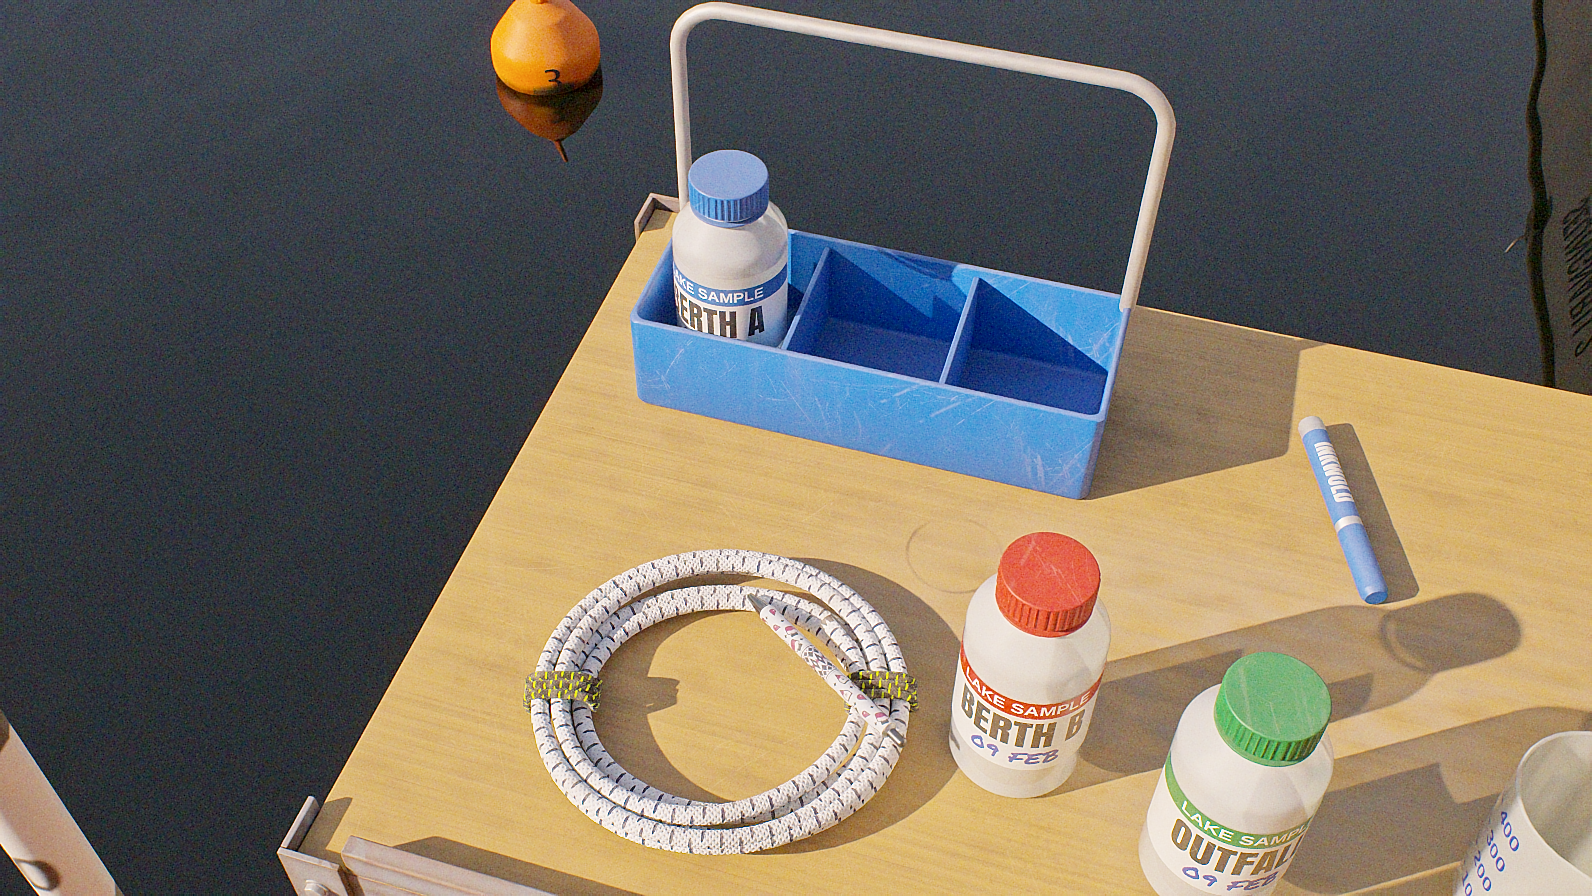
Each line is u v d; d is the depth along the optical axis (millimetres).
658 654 905
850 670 873
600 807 812
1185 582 941
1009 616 756
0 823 419
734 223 941
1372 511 979
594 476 994
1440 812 840
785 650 907
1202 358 1068
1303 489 990
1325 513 977
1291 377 1056
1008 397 1036
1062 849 824
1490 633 918
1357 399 1043
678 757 860
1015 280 1011
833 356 1060
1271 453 1011
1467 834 831
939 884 811
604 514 974
